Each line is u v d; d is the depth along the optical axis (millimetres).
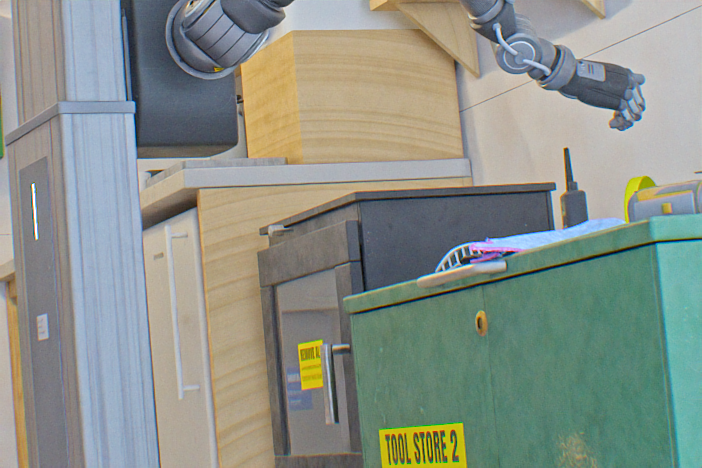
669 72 3202
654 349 2151
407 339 2794
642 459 2171
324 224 3331
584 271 2305
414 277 3187
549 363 2386
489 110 3835
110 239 2452
